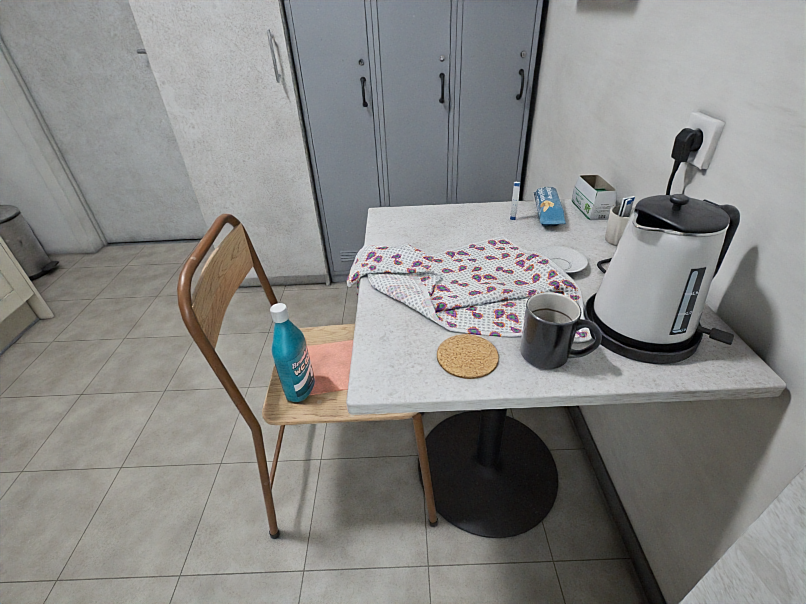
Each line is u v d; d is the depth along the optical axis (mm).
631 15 1008
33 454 1445
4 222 2192
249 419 908
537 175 1759
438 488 1276
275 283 2220
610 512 1210
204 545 1182
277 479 1334
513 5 1525
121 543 1195
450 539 1168
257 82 1618
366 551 1152
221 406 1582
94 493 1321
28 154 2249
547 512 1209
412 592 1069
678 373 645
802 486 292
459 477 1296
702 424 824
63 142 2316
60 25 2001
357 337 742
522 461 1331
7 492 1336
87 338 1937
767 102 647
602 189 1083
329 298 2113
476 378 654
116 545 1192
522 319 760
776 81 630
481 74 1655
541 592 1058
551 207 1020
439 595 1062
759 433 689
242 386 1659
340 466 1362
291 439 1452
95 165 2394
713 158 764
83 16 1982
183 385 1676
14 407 1619
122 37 2034
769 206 651
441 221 1097
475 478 1288
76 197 2463
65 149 2339
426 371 670
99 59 2086
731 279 734
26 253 2309
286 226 1978
